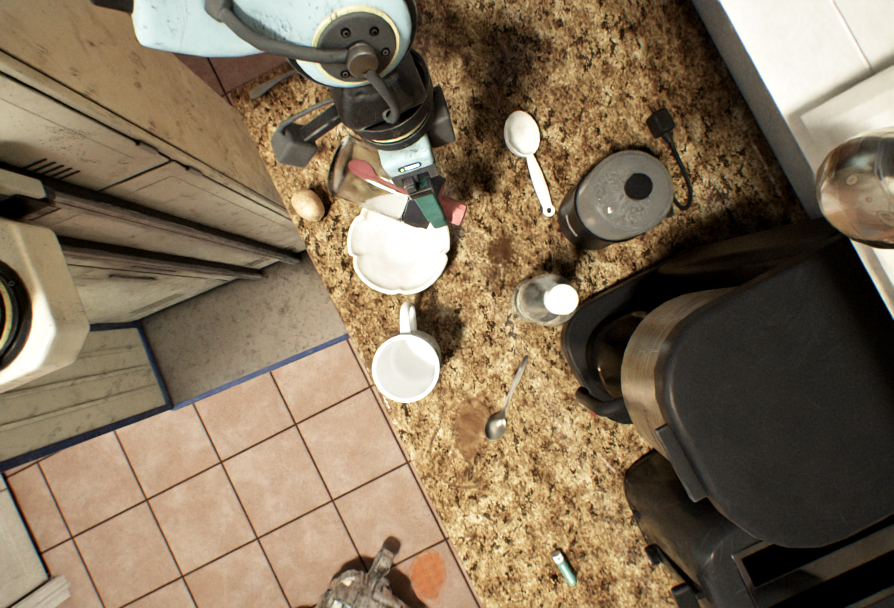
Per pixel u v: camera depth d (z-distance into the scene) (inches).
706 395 11.29
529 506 24.03
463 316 24.44
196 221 32.49
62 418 40.11
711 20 20.32
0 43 14.60
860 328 11.28
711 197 24.41
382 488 59.78
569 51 24.83
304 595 59.49
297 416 60.30
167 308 54.67
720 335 11.34
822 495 11.16
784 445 11.22
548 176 24.61
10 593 54.70
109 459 60.56
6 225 18.00
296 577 59.59
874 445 11.18
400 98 9.83
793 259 11.84
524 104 24.77
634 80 24.71
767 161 20.50
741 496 11.19
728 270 16.72
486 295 24.45
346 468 59.95
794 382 11.26
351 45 7.55
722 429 11.26
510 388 24.00
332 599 51.95
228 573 59.76
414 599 59.21
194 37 6.74
